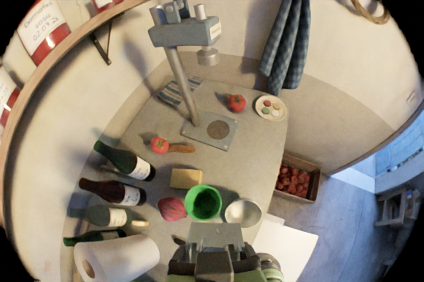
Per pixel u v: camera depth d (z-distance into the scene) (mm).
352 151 586
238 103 457
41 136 188
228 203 361
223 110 512
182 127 501
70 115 282
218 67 633
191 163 432
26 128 127
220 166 415
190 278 80
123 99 478
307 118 633
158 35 184
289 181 955
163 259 297
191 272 90
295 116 672
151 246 296
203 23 145
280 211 964
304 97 536
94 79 324
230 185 384
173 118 528
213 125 472
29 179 140
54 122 229
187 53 619
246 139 444
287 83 464
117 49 351
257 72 560
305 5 170
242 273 83
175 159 446
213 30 161
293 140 863
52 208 224
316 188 840
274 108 480
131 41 385
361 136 456
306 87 485
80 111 315
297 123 708
